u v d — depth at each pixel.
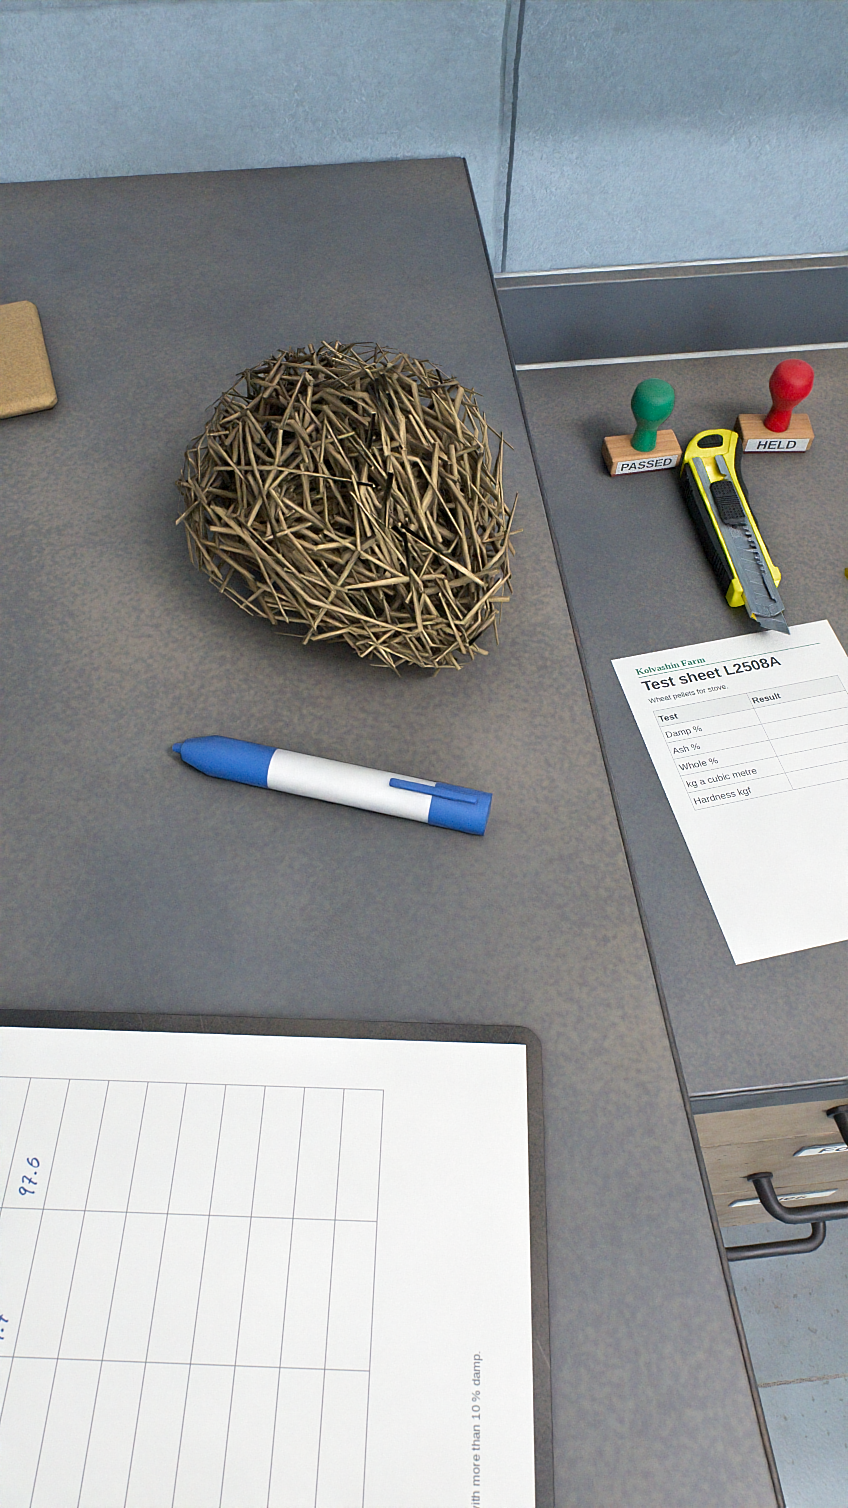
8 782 0.461
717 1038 0.564
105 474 0.560
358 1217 0.365
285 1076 0.390
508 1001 0.409
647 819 0.634
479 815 0.435
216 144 0.701
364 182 0.703
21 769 0.464
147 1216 0.365
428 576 0.452
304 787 0.446
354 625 0.456
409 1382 0.339
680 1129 0.384
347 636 0.476
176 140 0.697
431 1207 0.366
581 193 0.755
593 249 0.792
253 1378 0.340
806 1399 1.115
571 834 0.447
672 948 0.591
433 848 0.444
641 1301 0.355
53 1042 0.397
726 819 0.633
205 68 0.663
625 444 0.777
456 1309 0.350
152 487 0.555
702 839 0.626
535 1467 0.328
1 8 0.625
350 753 0.469
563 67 0.684
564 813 0.453
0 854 0.442
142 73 0.662
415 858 0.441
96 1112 0.383
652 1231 0.366
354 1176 0.372
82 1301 0.351
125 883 0.435
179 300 0.637
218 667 0.493
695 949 0.591
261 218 0.681
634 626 0.711
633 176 0.749
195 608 0.512
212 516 0.468
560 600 0.515
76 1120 0.382
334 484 0.456
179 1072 0.391
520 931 0.424
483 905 0.430
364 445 0.446
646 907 0.604
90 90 0.667
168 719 0.478
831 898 0.607
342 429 0.448
